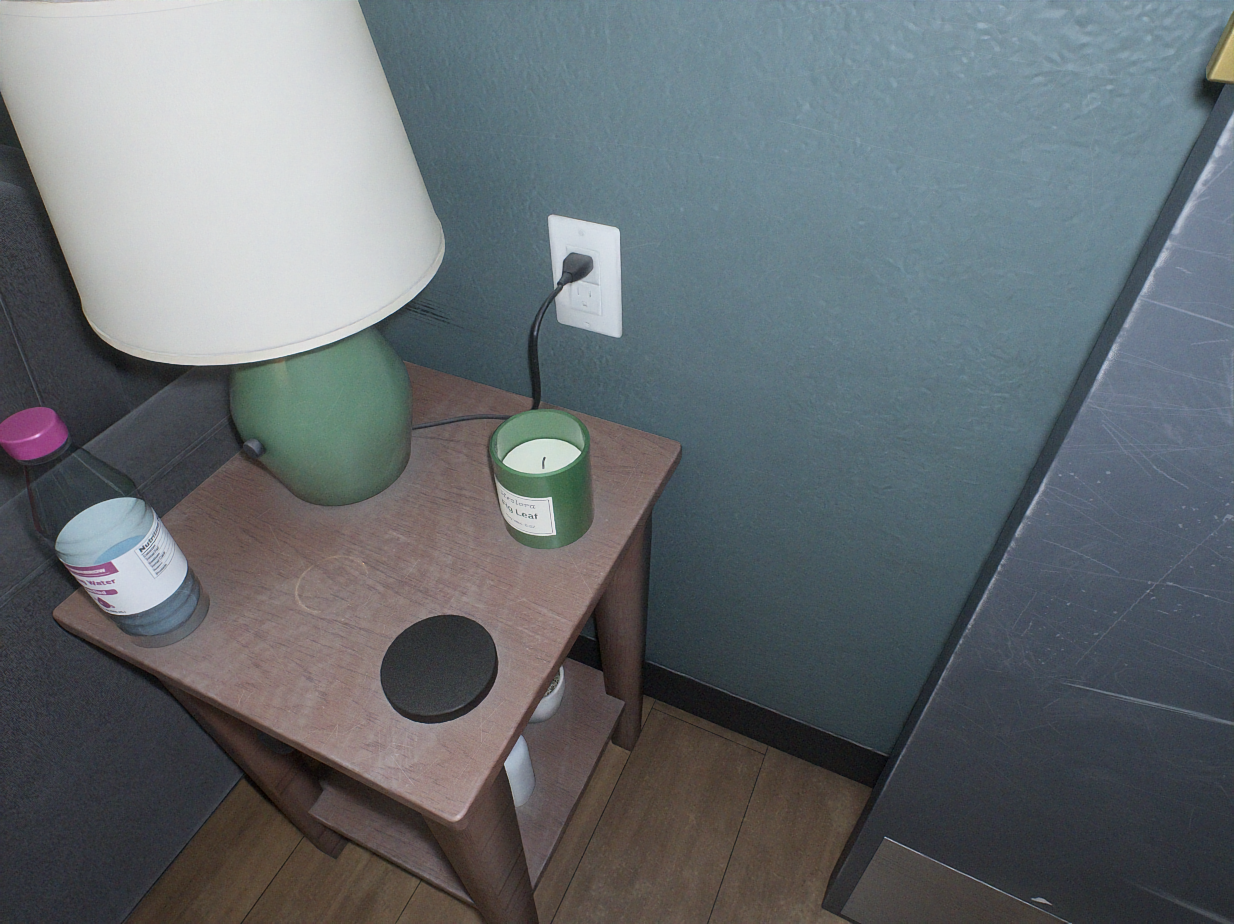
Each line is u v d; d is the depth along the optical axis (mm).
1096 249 514
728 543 877
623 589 838
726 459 791
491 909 777
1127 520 421
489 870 663
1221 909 600
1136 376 369
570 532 654
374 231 508
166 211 440
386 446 668
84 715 708
